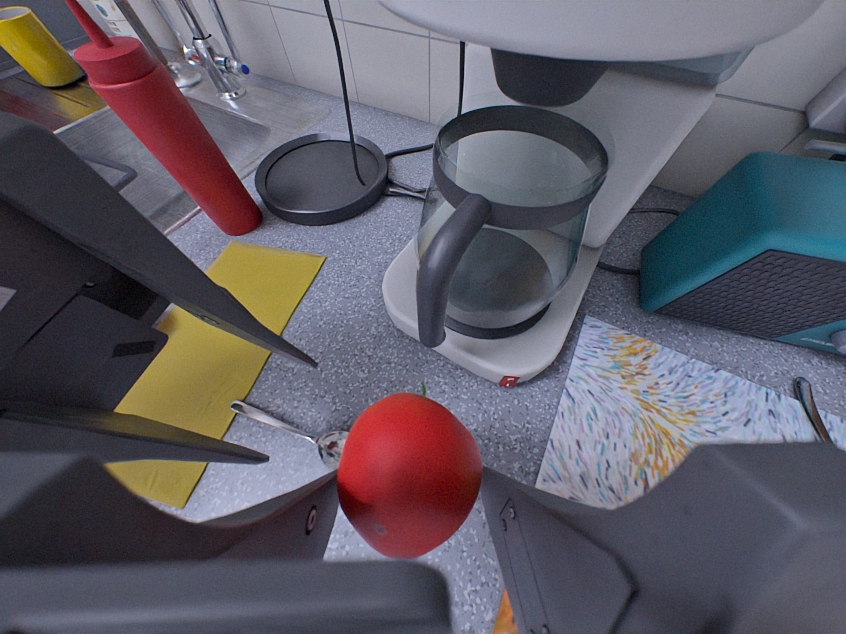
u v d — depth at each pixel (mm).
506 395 258
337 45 283
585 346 278
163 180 625
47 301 99
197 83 560
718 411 247
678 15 61
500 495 103
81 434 89
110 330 122
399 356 277
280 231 362
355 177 389
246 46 545
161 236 105
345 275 326
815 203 183
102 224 92
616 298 308
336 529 210
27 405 95
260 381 266
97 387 125
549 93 120
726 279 216
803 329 246
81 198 87
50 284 99
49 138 79
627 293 311
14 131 73
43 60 531
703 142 342
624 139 204
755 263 196
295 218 356
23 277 92
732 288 223
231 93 520
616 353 274
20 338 96
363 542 206
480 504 217
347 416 250
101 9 513
